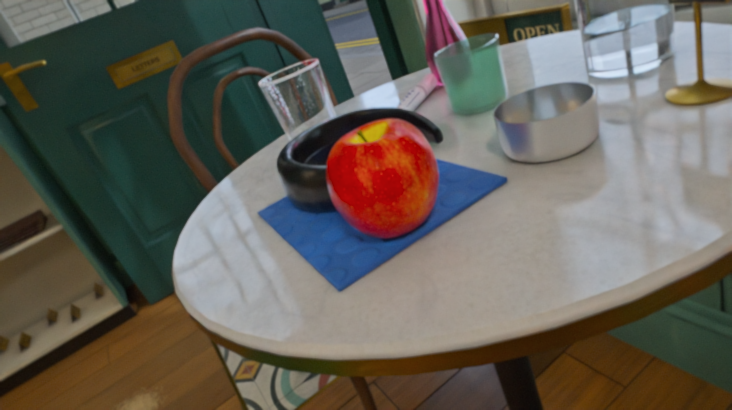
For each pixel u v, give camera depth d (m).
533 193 0.321
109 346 1.849
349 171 0.292
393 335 0.249
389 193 0.288
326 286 0.313
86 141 1.768
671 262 0.225
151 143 1.869
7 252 1.692
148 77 1.805
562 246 0.263
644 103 0.379
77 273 2.098
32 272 2.011
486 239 0.294
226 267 0.390
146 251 1.949
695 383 0.919
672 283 0.223
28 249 1.985
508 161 0.375
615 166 0.314
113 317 1.946
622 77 0.440
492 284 0.257
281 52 2.065
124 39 1.740
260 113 2.050
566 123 0.329
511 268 0.262
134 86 1.790
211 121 1.957
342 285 0.300
